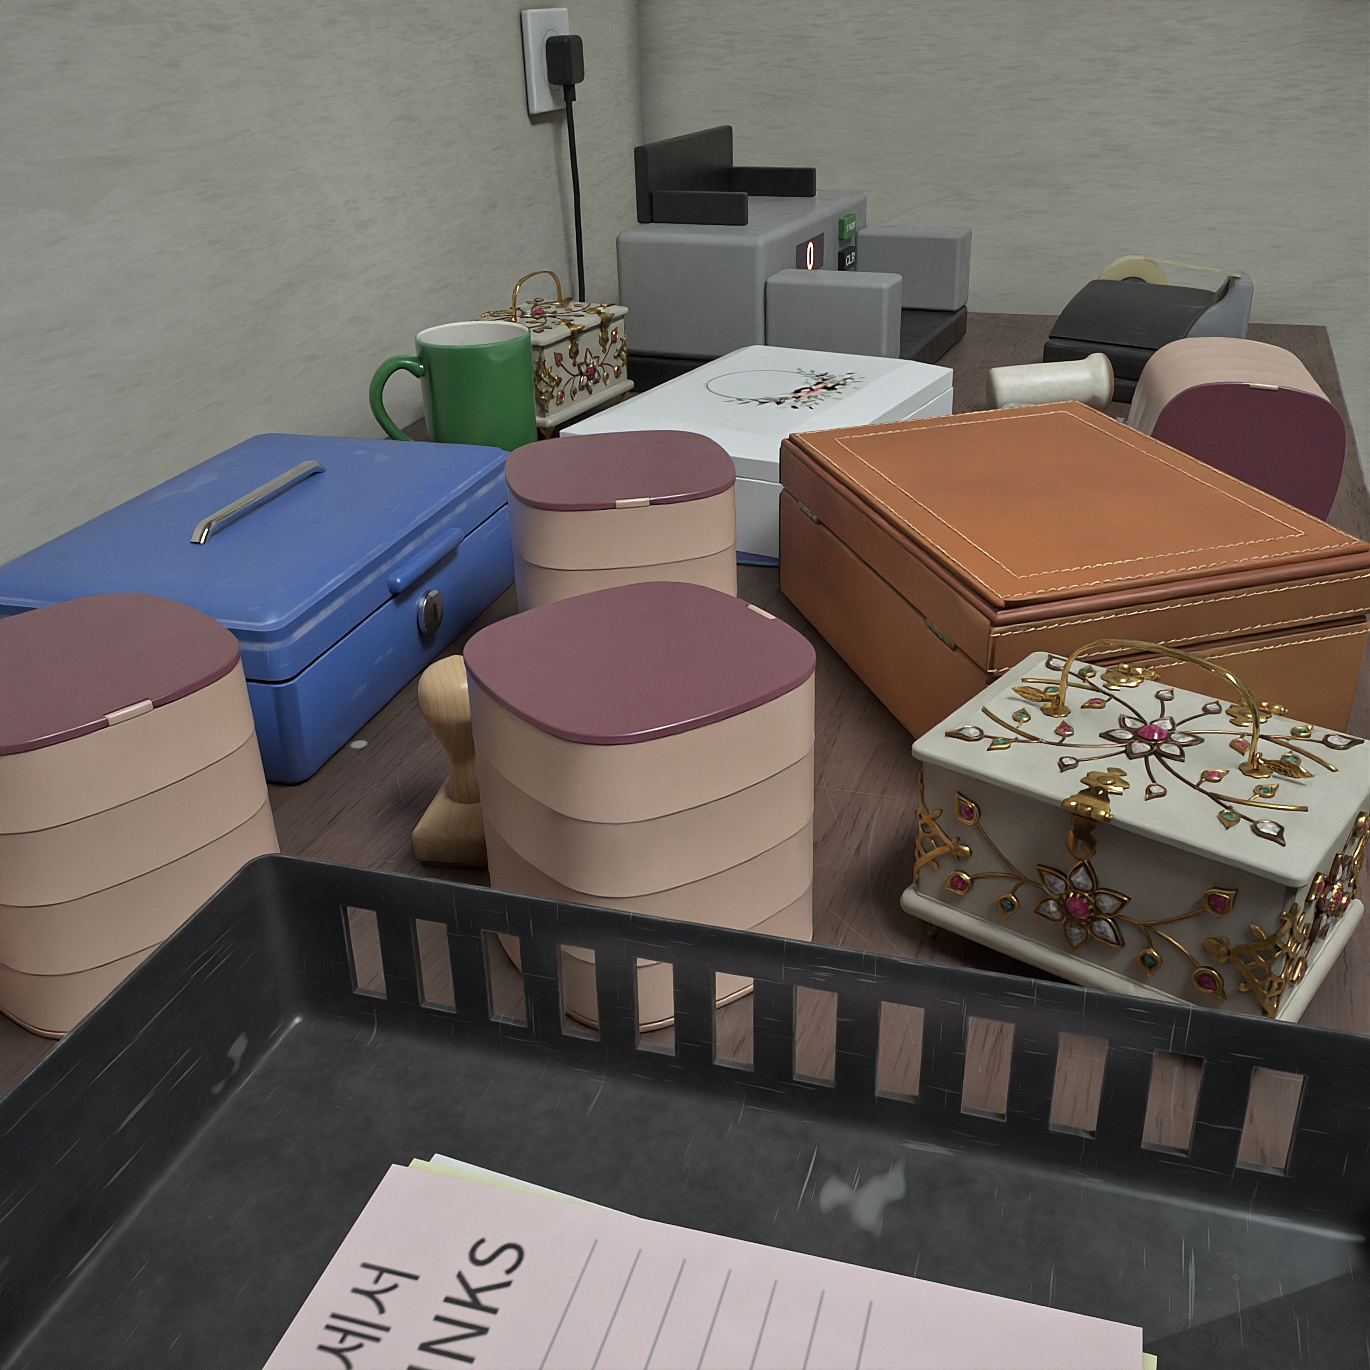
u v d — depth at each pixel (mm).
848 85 1377
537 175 1249
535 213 1255
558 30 1231
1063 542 568
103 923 433
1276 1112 401
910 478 645
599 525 575
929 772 447
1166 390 758
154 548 620
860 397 865
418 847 524
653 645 444
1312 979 424
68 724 408
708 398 868
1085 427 708
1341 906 435
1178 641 544
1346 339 1325
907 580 586
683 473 602
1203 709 454
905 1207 370
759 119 1421
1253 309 1341
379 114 1001
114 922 435
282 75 893
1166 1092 410
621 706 406
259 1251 364
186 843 444
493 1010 424
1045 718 453
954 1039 372
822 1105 395
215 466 728
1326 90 1242
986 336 1294
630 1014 404
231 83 847
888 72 1360
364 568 608
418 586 656
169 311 821
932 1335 328
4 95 690
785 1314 334
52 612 485
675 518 580
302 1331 334
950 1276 349
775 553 799
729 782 415
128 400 798
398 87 1020
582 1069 418
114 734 414
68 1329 344
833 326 1058
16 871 416
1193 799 405
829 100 1390
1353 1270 347
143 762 424
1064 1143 374
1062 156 1339
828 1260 348
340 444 757
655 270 1098
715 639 446
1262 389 725
